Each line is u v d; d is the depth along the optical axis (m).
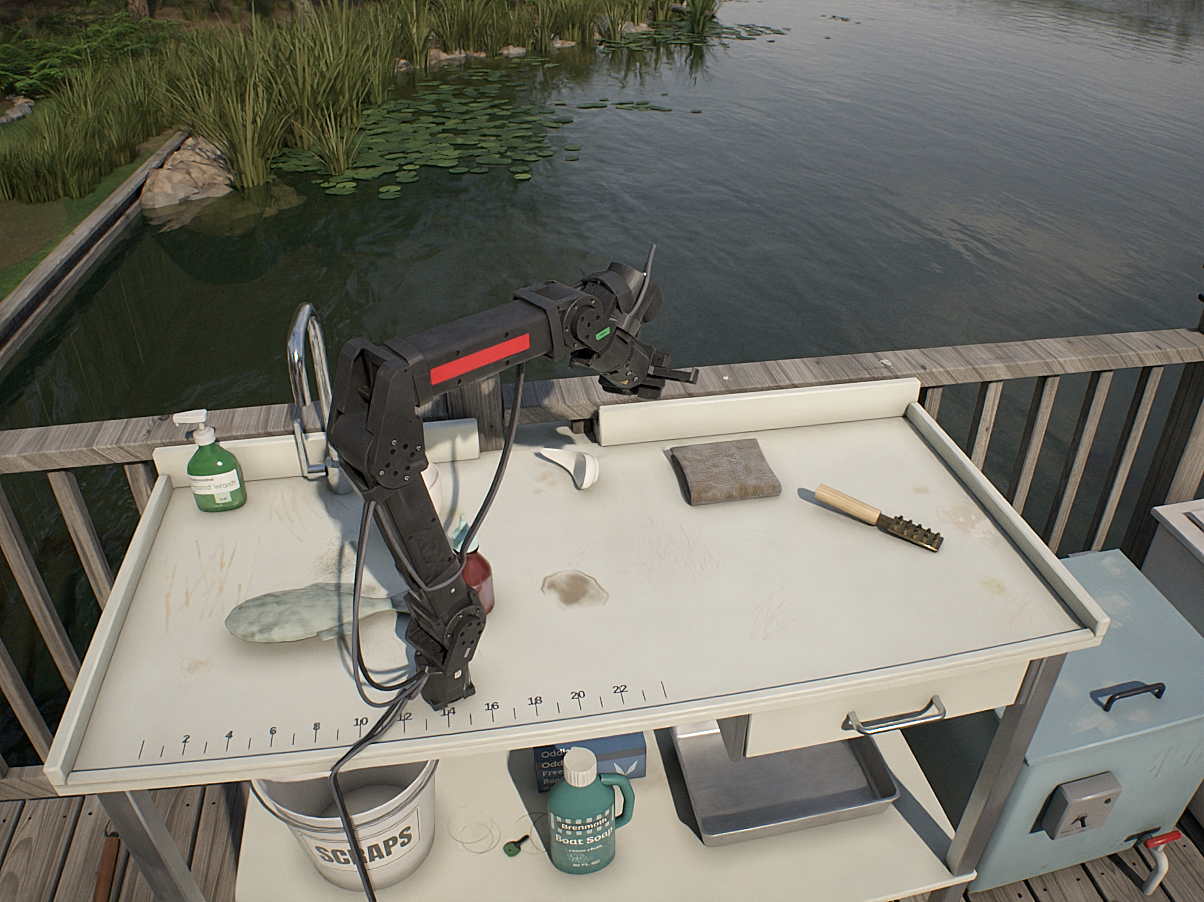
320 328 1.247
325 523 1.314
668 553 1.266
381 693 1.034
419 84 12.103
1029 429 1.786
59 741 0.911
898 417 1.593
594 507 1.358
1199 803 1.779
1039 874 1.666
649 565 1.243
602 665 1.081
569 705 1.025
